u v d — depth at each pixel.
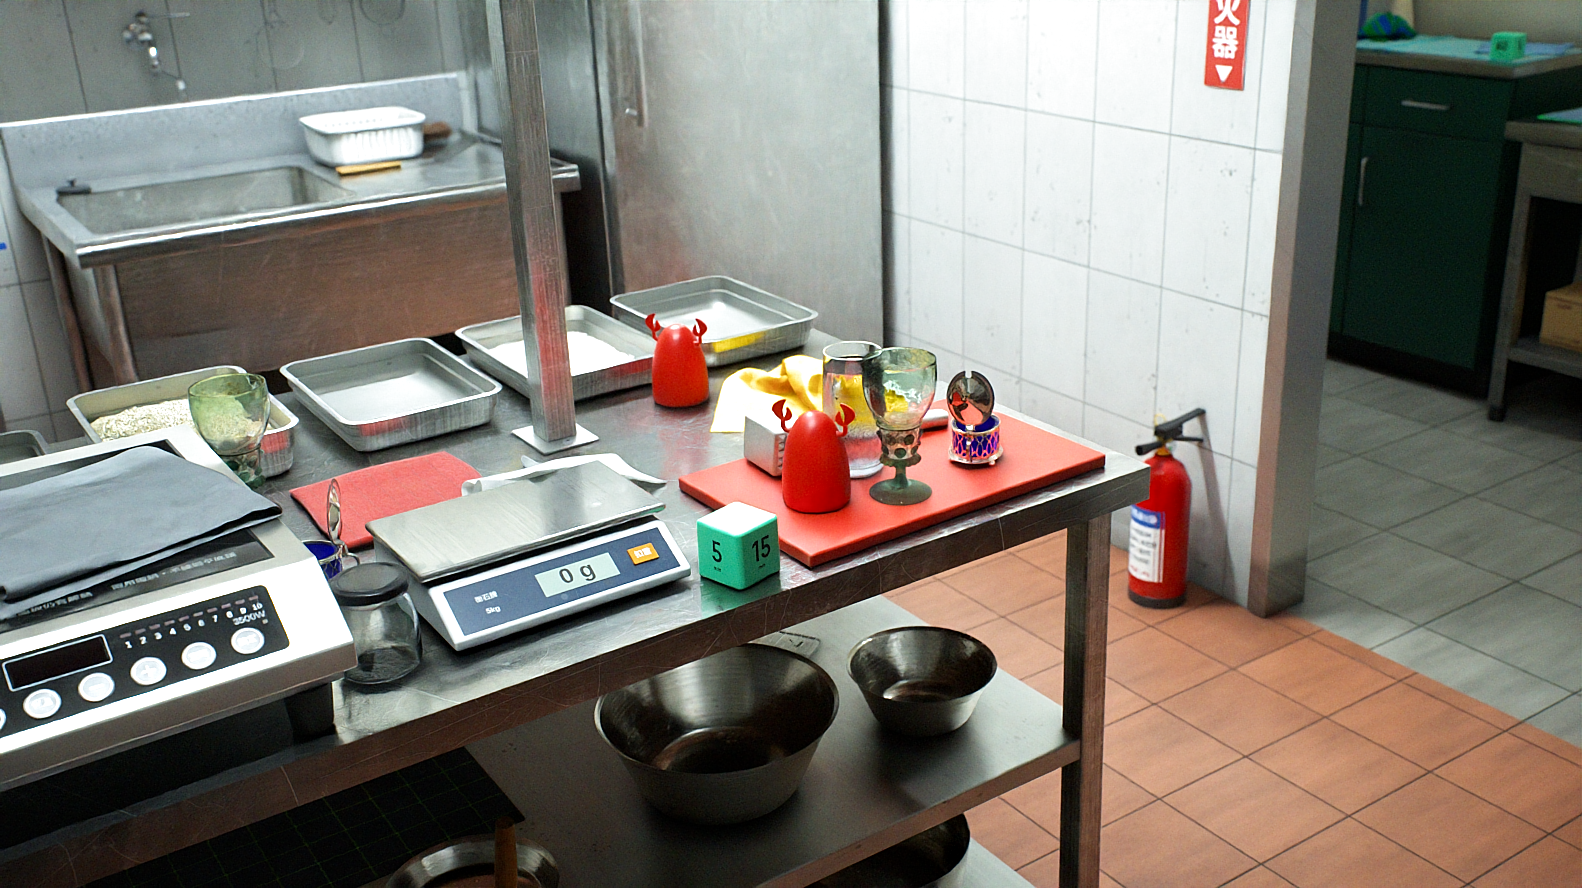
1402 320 4.099
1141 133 2.960
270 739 1.235
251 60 3.483
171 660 1.167
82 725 1.118
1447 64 3.822
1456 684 2.734
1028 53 3.170
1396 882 2.241
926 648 1.904
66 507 1.349
